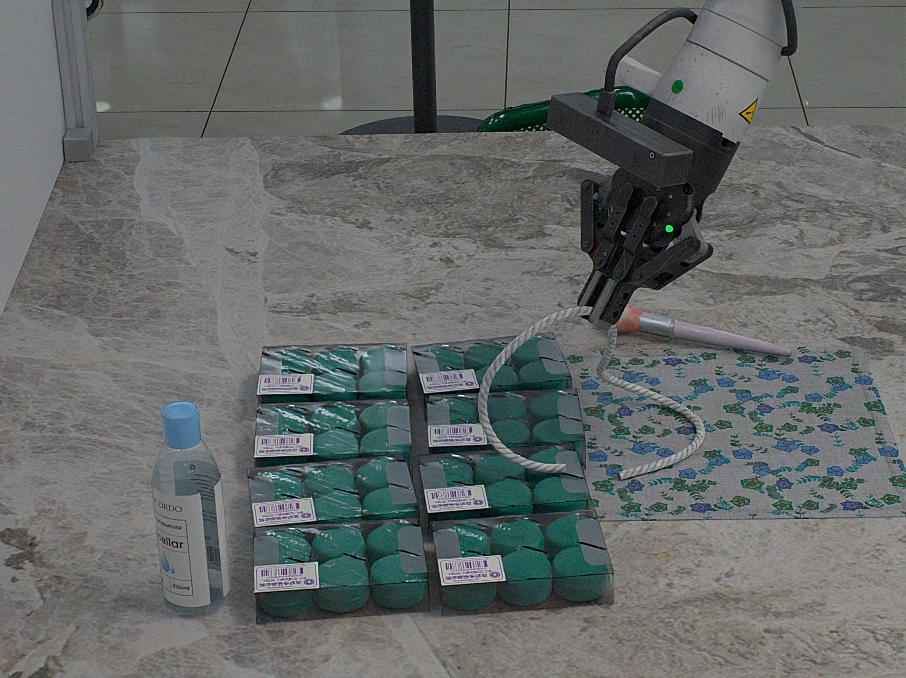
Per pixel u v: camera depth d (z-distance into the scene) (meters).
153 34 4.751
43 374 1.864
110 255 2.072
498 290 1.987
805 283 1.986
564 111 1.577
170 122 4.294
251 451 1.741
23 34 2.082
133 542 1.627
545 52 4.597
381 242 2.084
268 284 2.009
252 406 1.806
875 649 1.487
